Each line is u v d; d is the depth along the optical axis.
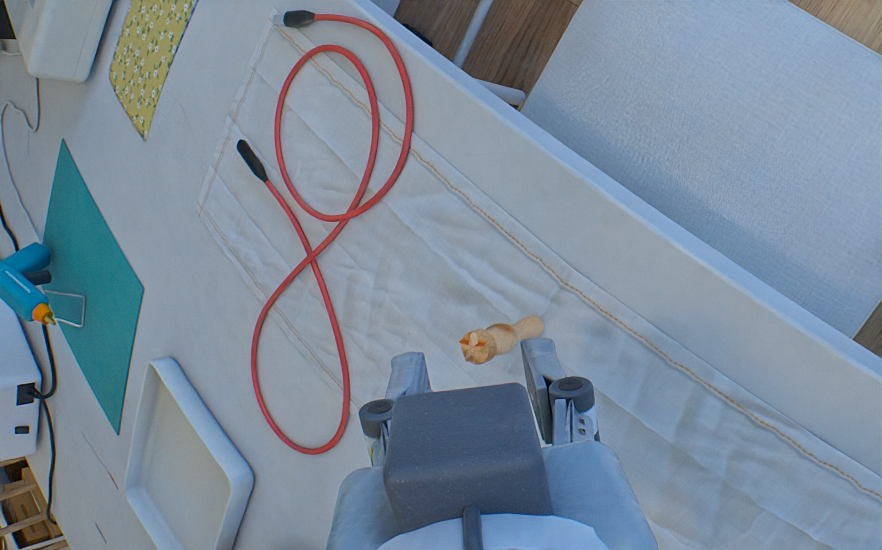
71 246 0.532
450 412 0.130
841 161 0.450
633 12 0.516
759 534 0.266
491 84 1.099
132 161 0.486
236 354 0.408
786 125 0.462
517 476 0.112
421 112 0.359
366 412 0.189
